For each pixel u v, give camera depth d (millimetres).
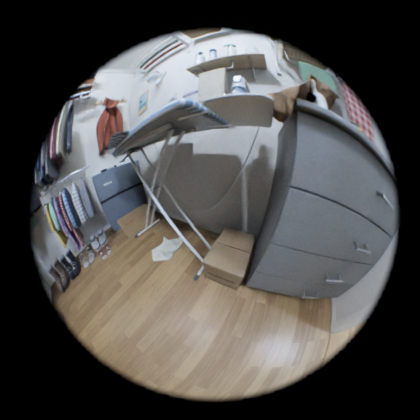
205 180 801
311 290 303
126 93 427
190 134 645
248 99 137
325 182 146
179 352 201
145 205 1227
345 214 134
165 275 631
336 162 107
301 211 210
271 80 206
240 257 547
